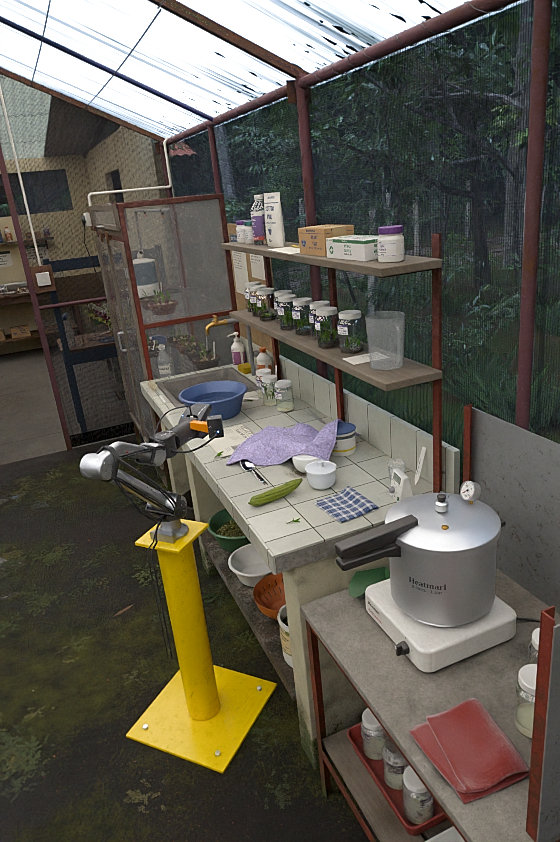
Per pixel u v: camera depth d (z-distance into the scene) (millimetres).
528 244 1434
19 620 2846
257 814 1860
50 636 2719
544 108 1331
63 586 3067
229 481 2076
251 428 2513
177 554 1946
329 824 1811
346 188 2229
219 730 2146
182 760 2061
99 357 4786
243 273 3136
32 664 2562
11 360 7795
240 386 2750
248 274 3075
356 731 1807
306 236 1936
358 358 1877
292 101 2332
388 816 1595
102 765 2071
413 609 1428
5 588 3098
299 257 1951
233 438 2418
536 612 1557
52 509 3858
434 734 1225
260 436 2403
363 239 1682
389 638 1518
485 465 1686
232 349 3348
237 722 2171
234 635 2614
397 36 1701
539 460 1488
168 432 1906
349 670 1432
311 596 1755
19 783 2036
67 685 2431
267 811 1866
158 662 2506
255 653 2502
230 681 2355
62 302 4570
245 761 2036
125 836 1833
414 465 1998
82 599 2952
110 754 2109
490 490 1690
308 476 1949
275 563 1647
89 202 4091
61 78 3666
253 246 2400
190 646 2073
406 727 1270
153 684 2395
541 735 951
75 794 1979
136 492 1742
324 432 2162
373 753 1761
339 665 1504
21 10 2672
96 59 3041
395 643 1500
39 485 4207
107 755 2107
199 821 1856
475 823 1072
